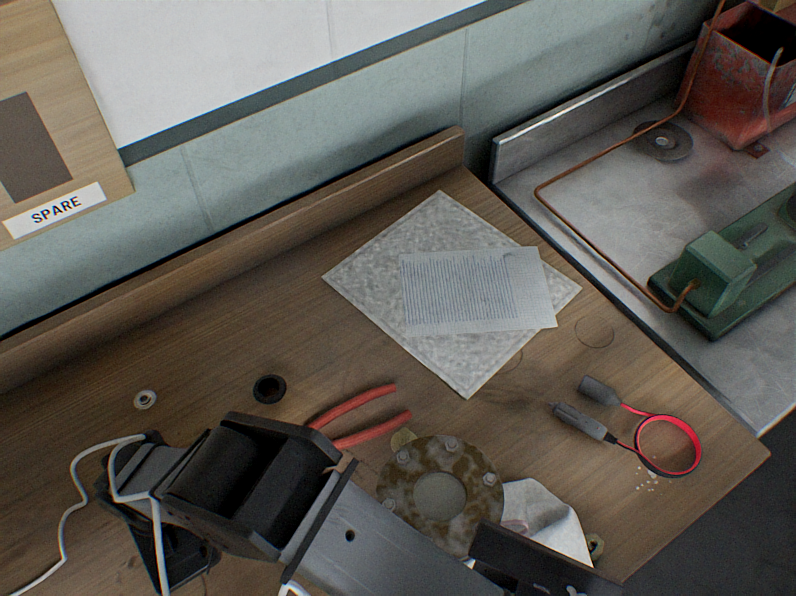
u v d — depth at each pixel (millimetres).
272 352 917
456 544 680
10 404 873
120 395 880
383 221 1059
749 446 829
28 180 727
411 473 725
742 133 1259
